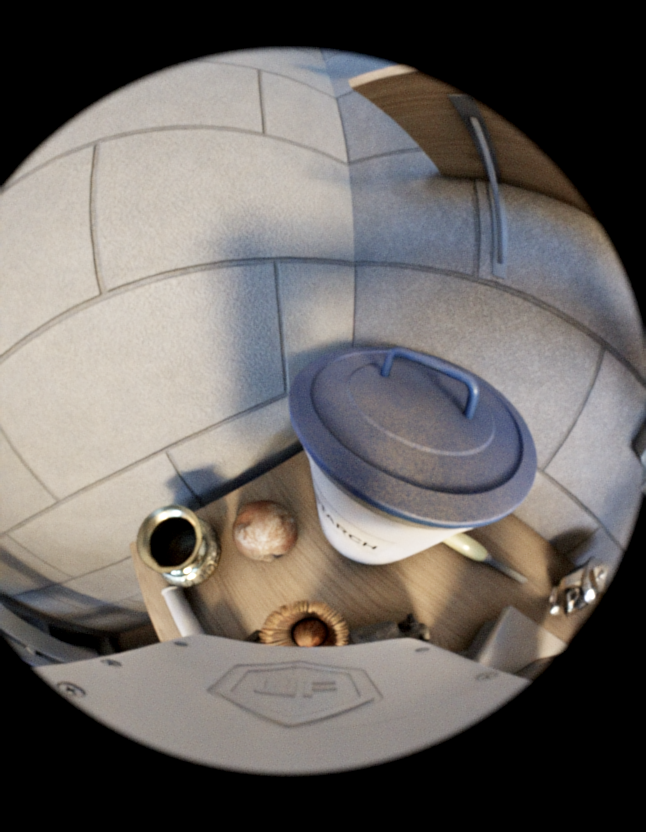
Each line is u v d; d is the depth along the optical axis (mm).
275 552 251
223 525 313
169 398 274
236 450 401
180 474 341
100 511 252
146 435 271
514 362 188
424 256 238
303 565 254
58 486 184
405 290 302
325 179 217
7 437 101
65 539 202
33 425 137
